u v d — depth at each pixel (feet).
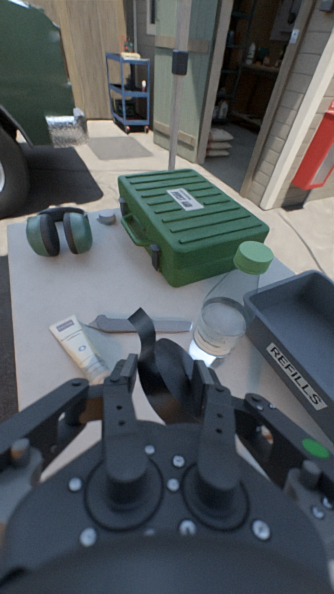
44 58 4.220
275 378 1.105
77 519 0.173
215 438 0.248
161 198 1.572
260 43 13.820
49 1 9.595
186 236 1.291
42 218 1.366
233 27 12.689
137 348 1.149
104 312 1.279
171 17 7.801
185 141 9.664
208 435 0.251
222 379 1.080
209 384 0.409
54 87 4.557
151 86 11.491
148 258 1.624
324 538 0.196
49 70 4.357
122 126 12.980
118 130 12.376
